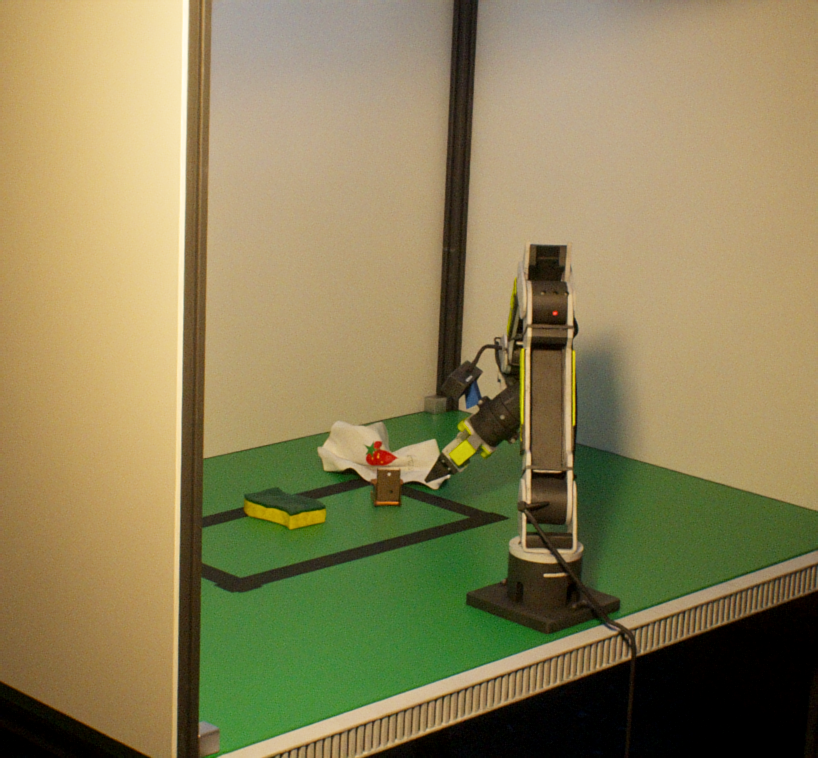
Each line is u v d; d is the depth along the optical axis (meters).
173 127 2.033
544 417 2.740
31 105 2.192
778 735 4.225
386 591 2.742
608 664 2.641
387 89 3.433
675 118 3.248
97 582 2.231
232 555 2.858
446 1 3.489
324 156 3.363
